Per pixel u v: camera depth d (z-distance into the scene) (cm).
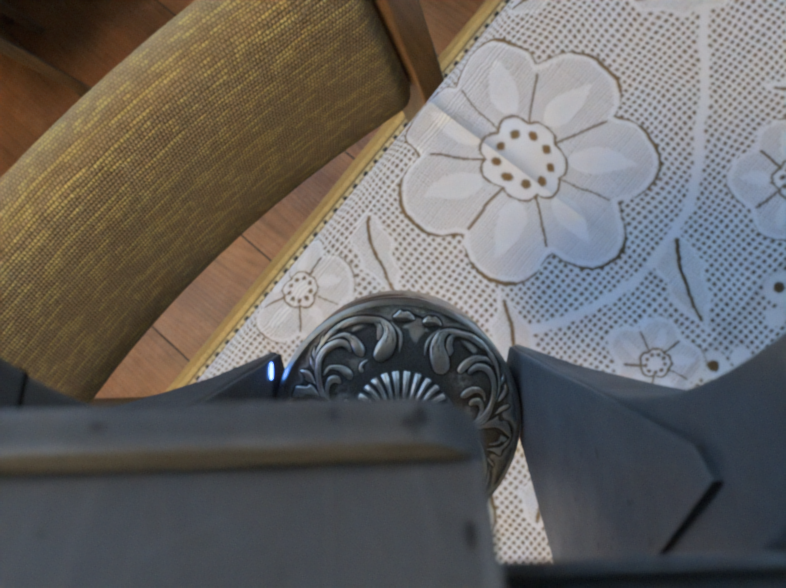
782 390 5.1
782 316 27.0
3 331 35.9
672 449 7.0
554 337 28.5
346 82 38.6
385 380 13.3
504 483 28.2
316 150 43.1
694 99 28.4
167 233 40.0
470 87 30.1
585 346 28.2
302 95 37.4
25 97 120.8
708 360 27.3
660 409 7.4
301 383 13.8
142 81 31.8
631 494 8.2
